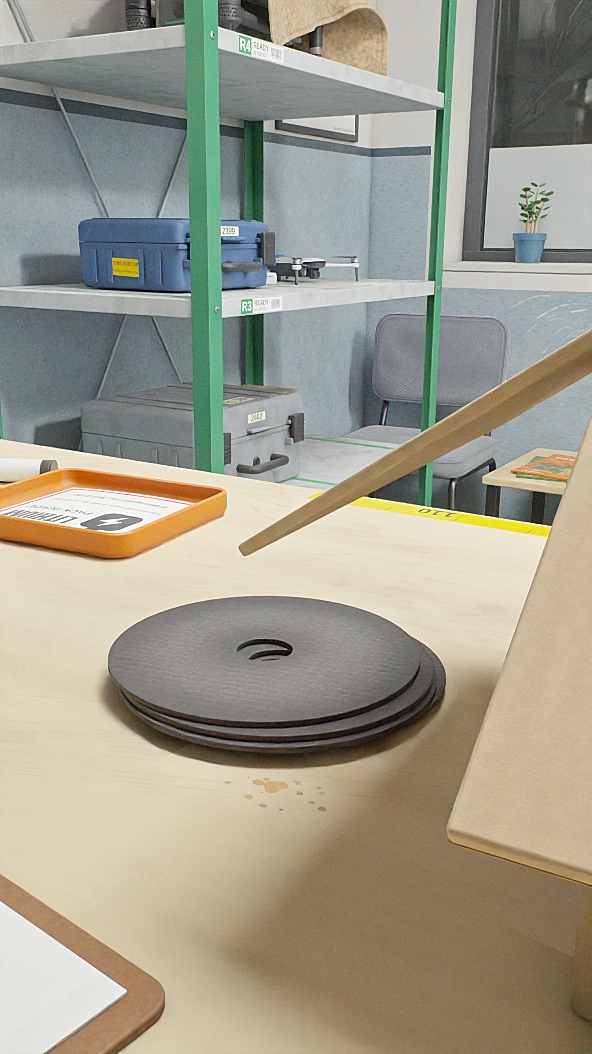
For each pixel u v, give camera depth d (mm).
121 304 1701
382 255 3149
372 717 352
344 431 3222
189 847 294
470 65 3011
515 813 125
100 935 258
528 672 138
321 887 277
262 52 1626
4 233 1930
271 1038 225
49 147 1993
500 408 234
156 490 667
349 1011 233
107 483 684
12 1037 220
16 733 360
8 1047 217
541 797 126
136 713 362
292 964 248
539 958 251
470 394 2962
